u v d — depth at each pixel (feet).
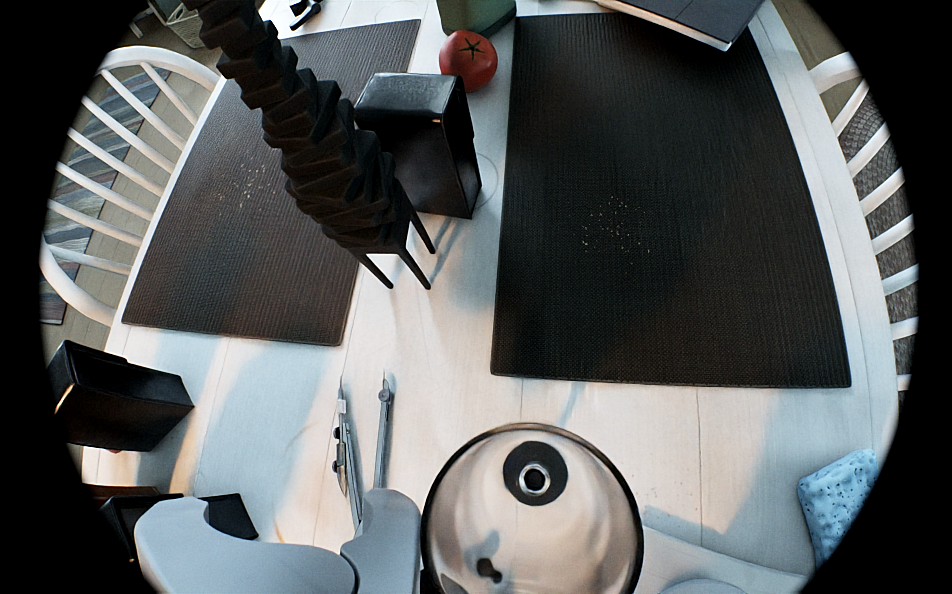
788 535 0.775
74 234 5.150
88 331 4.406
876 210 3.413
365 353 1.099
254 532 0.950
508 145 1.282
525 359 1.018
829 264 0.979
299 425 1.051
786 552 0.761
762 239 1.036
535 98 1.342
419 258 1.185
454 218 1.218
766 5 1.399
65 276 1.420
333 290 1.180
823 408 0.862
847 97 3.988
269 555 0.329
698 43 1.342
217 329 1.195
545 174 1.220
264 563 0.315
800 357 0.909
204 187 1.445
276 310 1.186
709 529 0.816
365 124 0.887
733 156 1.146
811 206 1.047
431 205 1.170
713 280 1.018
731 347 0.949
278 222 1.315
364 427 1.023
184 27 5.873
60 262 5.005
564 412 0.964
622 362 0.979
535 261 1.115
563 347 1.014
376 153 0.755
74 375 0.766
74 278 4.787
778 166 1.112
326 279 1.199
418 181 1.062
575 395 0.974
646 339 0.990
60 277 1.397
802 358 0.907
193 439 1.079
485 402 1.001
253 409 1.087
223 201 1.397
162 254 1.357
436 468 0.959
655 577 0.767
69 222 5.300
